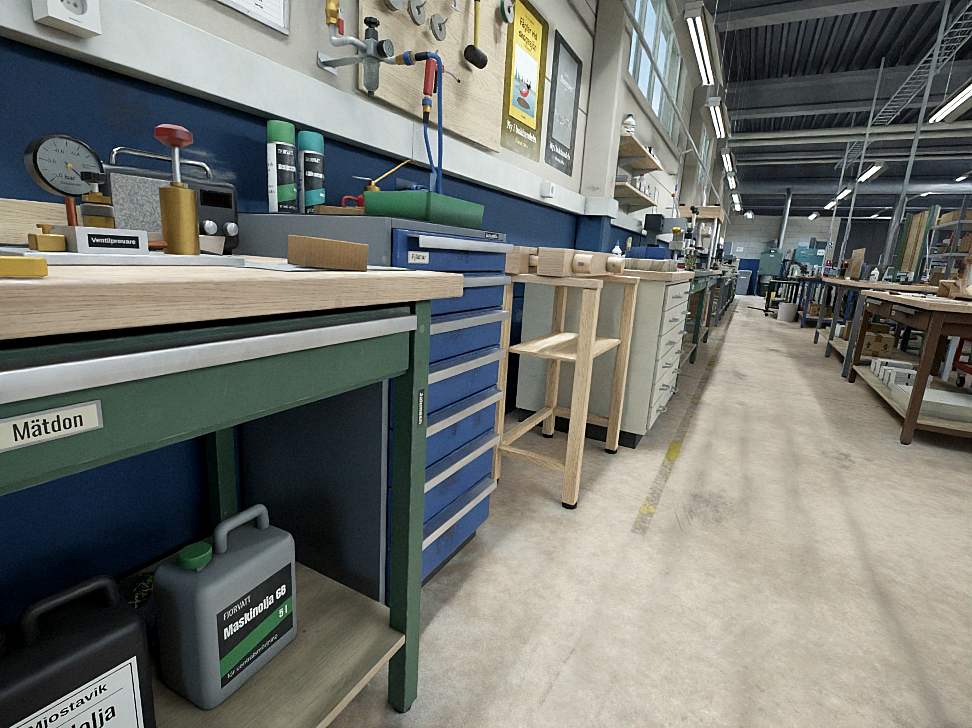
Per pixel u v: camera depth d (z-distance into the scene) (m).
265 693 0.802
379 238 0.963
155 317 0.413
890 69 9.526
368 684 1.054
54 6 0.765
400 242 0.975
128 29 0.898
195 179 0.969
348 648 0.902
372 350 0.725
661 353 2.397
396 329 0.714
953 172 16.313
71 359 0.375
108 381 0.395
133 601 0.949
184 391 0.485
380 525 1.091
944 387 3.600
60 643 0.611
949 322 2.636
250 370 0.547
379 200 1.182
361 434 1.074
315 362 0.630
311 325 0.595
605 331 2.430
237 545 0.826
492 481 1.498
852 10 6.262
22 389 0.347
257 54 1.124
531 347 1.954
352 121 1.405
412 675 0.985
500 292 1.403
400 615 0.940
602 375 2.473
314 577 1.087
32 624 0.604
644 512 1.852
